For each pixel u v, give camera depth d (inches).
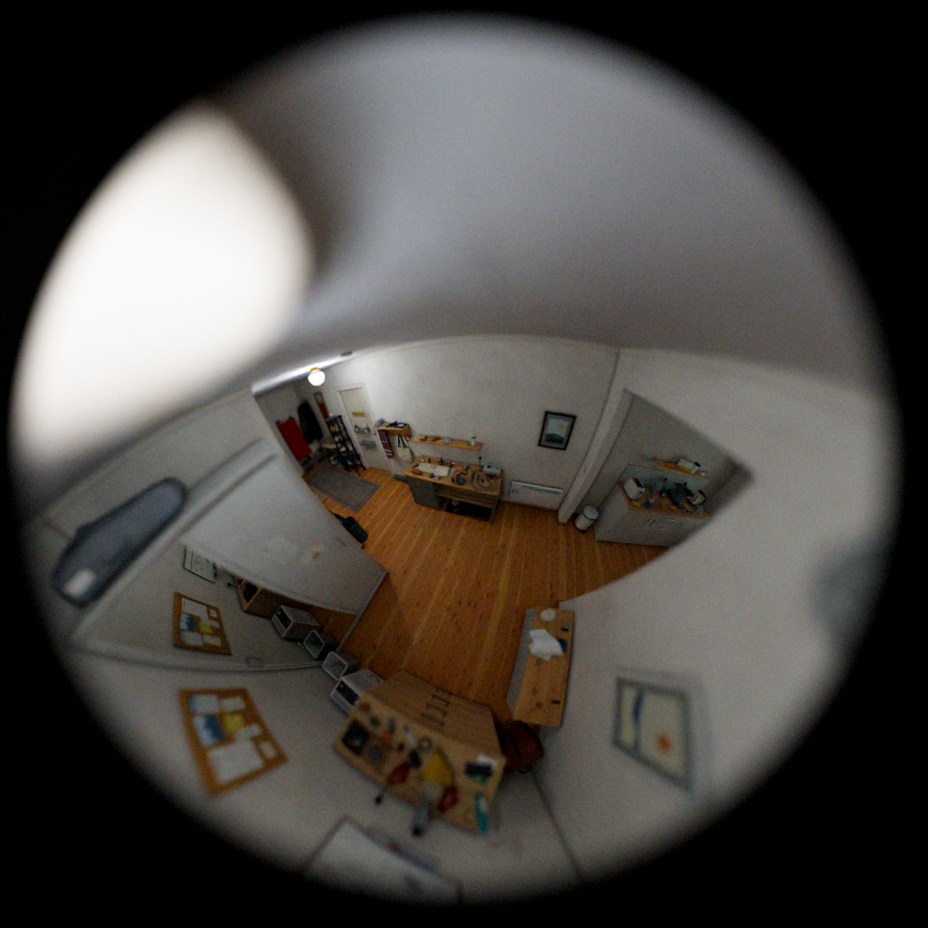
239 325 2.43
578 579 58.78
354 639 42.76
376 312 15.23
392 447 113.55
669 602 11.14
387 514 103.24
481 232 4.21
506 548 79.87
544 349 49.05
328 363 60.59
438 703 21.11
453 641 45.62
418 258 6.25
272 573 23.05
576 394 53.64
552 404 60.14
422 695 23.04
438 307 17.69
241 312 2.09
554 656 27.99
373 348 54.67
